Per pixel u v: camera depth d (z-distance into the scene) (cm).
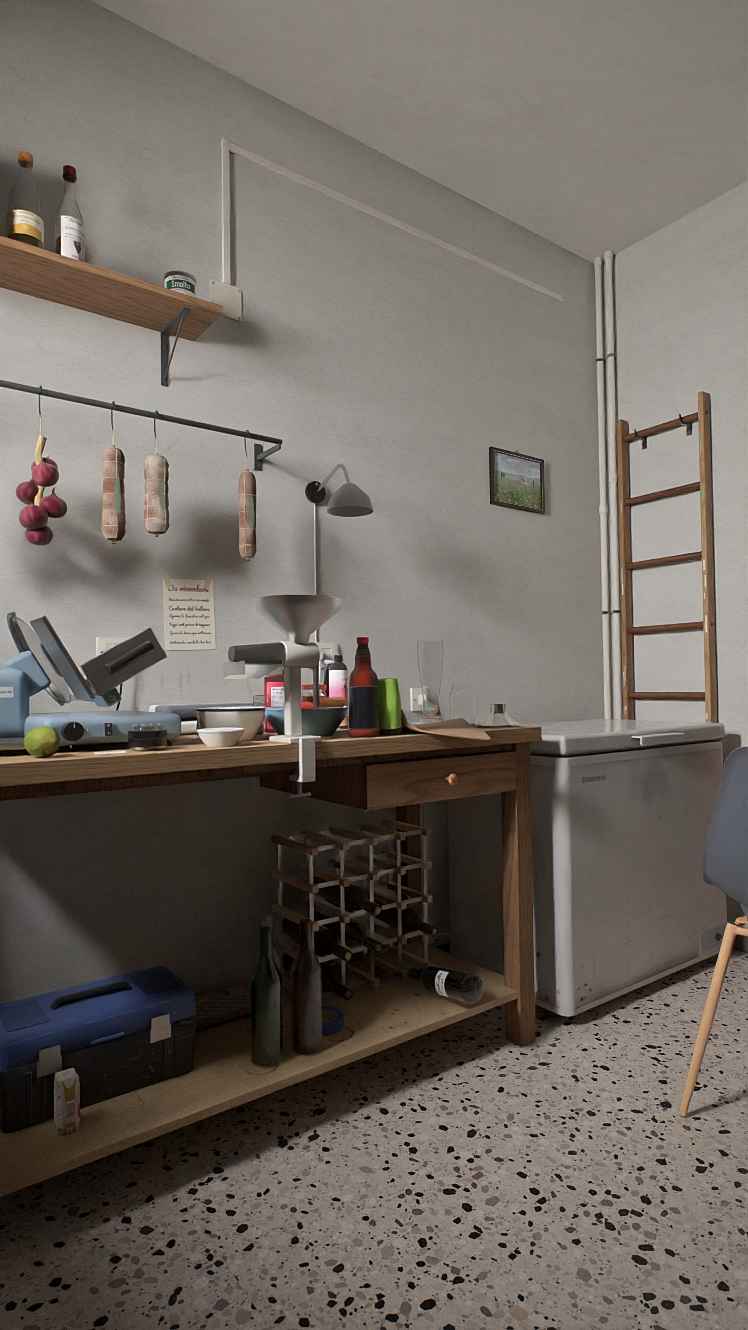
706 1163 153.1
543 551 299.9
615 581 312.2
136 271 202.8
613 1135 162.9
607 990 221.5
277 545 226.6
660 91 230.5
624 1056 197.2
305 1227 136.5
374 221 252.8
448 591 268.3
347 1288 122.6
